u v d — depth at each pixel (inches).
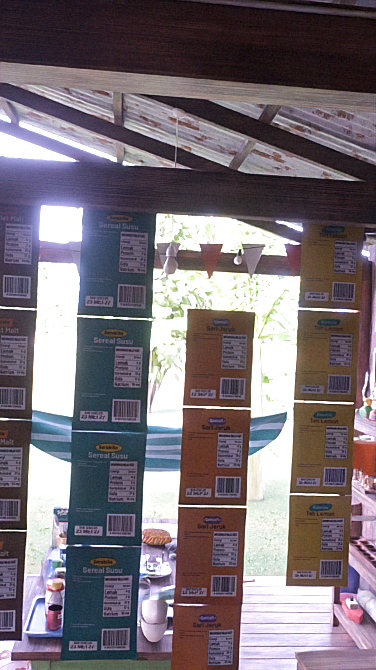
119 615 25.96
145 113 137.47
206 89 26.11
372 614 138.31
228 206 25.04
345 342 26.88
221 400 26.50
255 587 168.40
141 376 26.07
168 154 145.50
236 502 26.62
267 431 171.91
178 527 26.28
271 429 171.86
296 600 161.41
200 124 132.57
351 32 25.48
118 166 24.62
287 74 25.25
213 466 26.38
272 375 261.44
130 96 130.94
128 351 25.95
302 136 119.66
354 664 36.03
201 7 24.91
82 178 24.49
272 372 263.14
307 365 26.75
